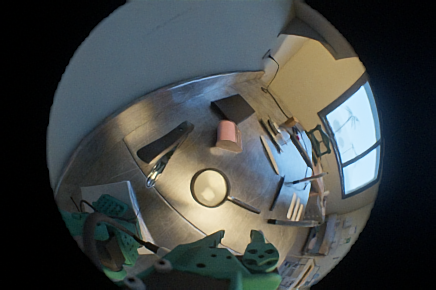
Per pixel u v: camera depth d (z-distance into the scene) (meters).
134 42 0.059
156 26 0.057
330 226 0.833
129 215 0.115
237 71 0.351
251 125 0.344
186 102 0.274
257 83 0.560
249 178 0.258
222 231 0.093
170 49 0.117
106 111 0.107
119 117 0.127
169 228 0.146
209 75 0.256
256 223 0.214
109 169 0.135
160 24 0.058
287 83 1.031
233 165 0.255
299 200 0.316
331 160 1.008
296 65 0.776
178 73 0.188
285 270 0.463
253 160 0.287
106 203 0.090
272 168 0.308
